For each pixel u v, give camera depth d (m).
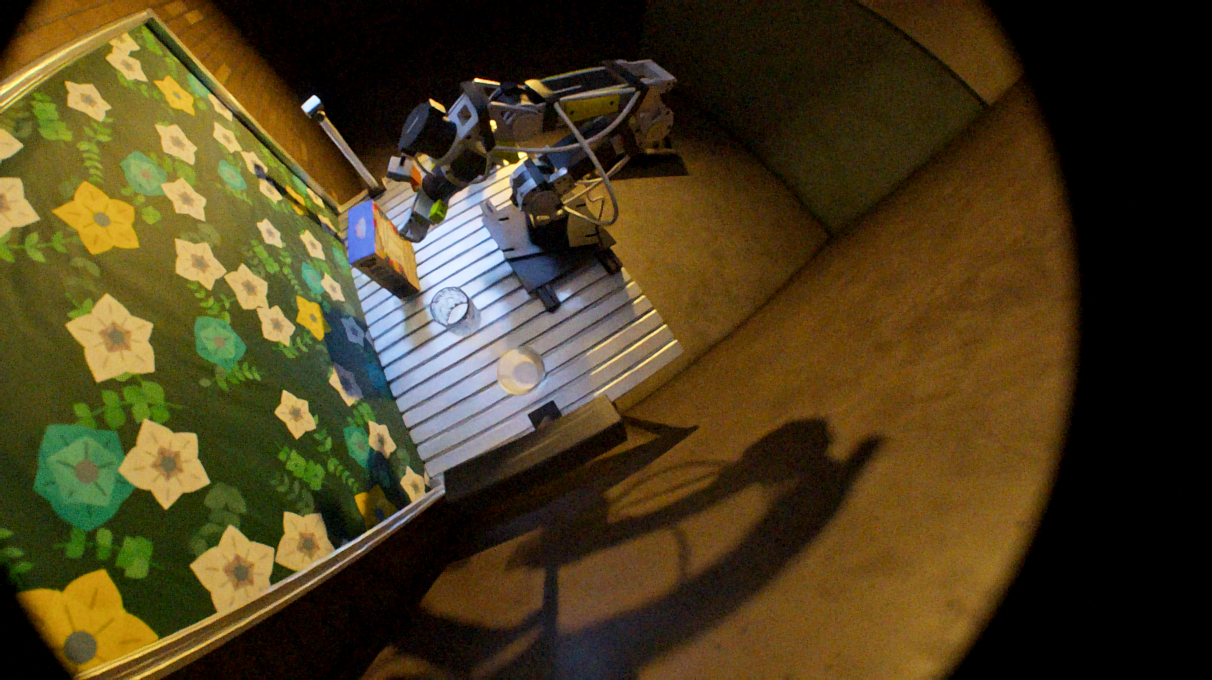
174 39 0.215
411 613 0.327
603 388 0.554
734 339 1.055
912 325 0.193
